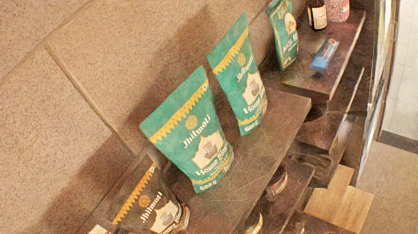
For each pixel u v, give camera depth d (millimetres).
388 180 2105
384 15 1120
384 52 1390
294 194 909
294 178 946
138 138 589
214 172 591
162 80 599
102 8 444
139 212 475
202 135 540
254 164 635
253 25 814
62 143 452
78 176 493
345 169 1800
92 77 468
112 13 462
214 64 536
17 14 336
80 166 492
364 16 959
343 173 1787
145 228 492
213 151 571
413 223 1803
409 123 2351
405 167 2114
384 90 1921
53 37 393
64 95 434
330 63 844
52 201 458
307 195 1976
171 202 533
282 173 831
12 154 382
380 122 2167
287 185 918
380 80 1796
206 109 537
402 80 2678
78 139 476
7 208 388
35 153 415
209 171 582
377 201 2033
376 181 2140
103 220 565
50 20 379
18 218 407
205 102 533
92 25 439
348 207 1862
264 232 858
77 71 442
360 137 1589
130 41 509
